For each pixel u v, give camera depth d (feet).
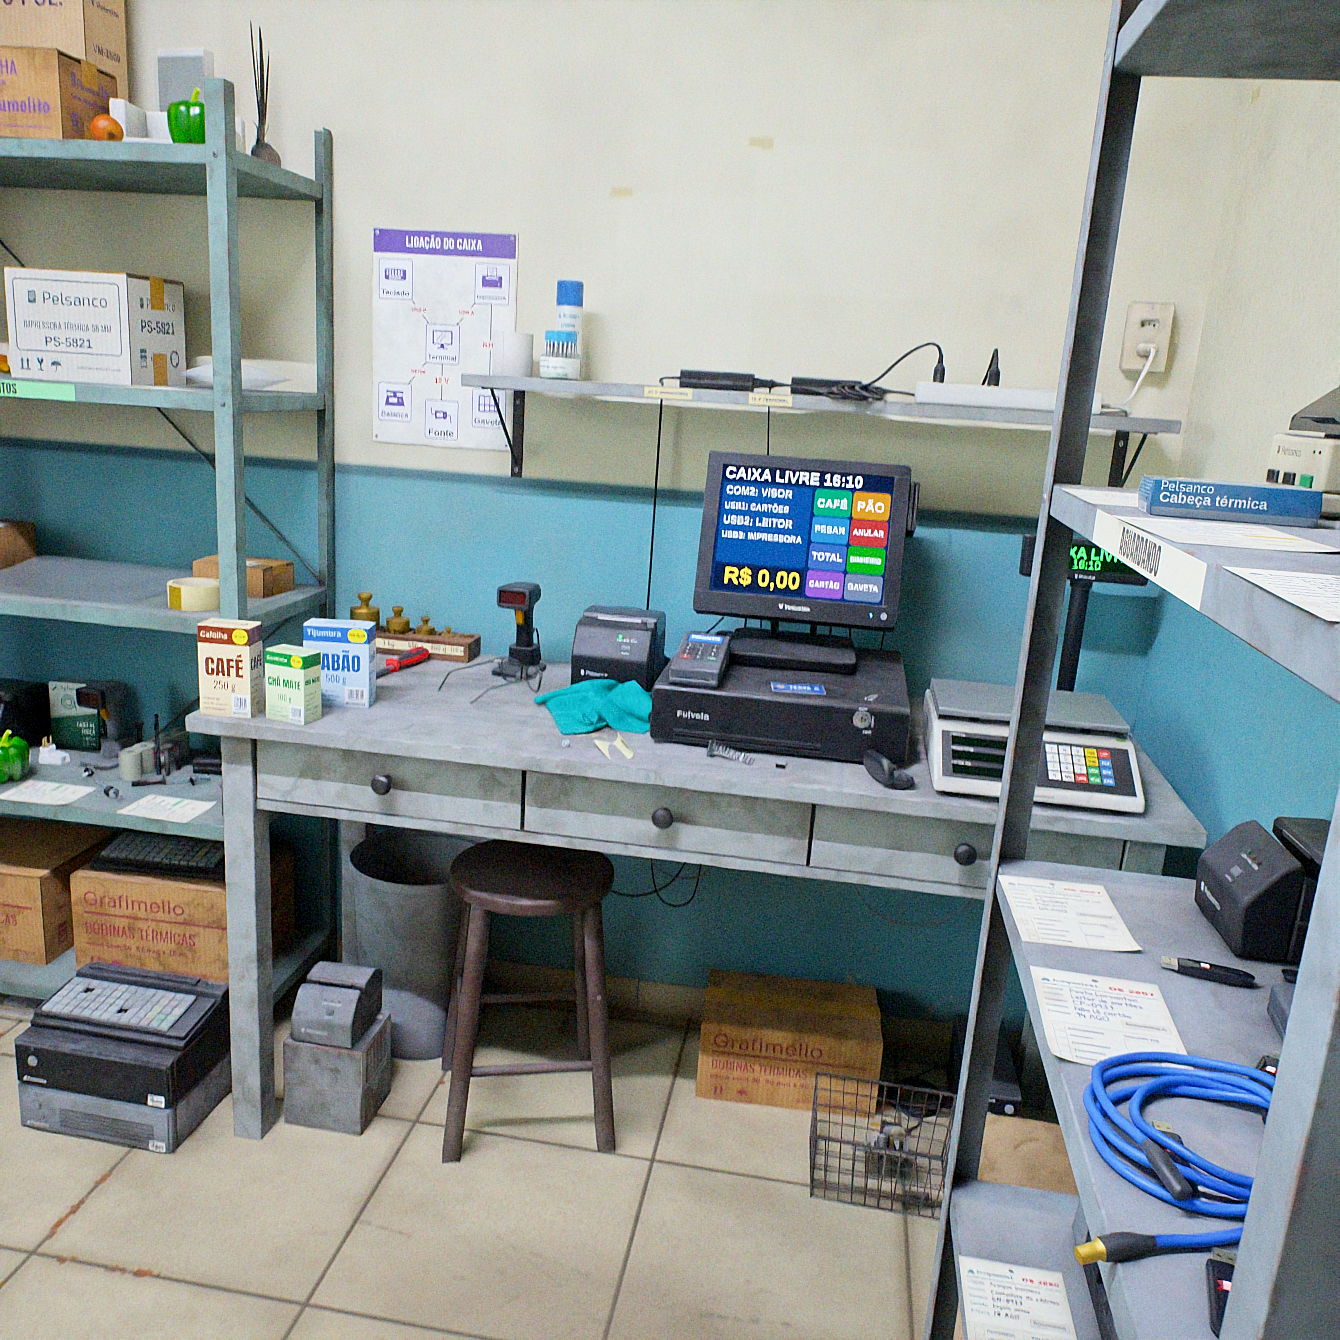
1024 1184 5.840
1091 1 6.555
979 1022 4.255
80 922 7.808
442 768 6.109
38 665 8.660
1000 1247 4.051
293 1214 6.263
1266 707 5.255
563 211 7.289
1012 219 6.880
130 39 7.481
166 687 8.527
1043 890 3.822
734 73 6.944
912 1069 7.972
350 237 7.544
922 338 7.116
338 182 7.475
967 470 7.252
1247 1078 2.820
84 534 8.349
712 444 7.472
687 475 7.544
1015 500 7.247
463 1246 6.114
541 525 7.781
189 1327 5.499
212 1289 5.730
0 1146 6.642
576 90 7.111
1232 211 6.491
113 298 6.958
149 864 7.801
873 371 7.207
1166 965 3.332
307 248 7.607
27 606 7.056
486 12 7.092
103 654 8.549
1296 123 5.623
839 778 5.797
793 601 6.692
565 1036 8.100
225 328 6.435
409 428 7.762
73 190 7.774
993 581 7.383
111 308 6.975
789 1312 5.817
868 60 6.810
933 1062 8.072
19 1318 5.489
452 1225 6.257
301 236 7.595
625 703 6.559
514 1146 6.923
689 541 7.642
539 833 6.117
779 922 8.164
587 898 6.607
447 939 7.492
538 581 7.875
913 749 6.344
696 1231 6.329
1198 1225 2.300
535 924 8.482
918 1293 5.993
